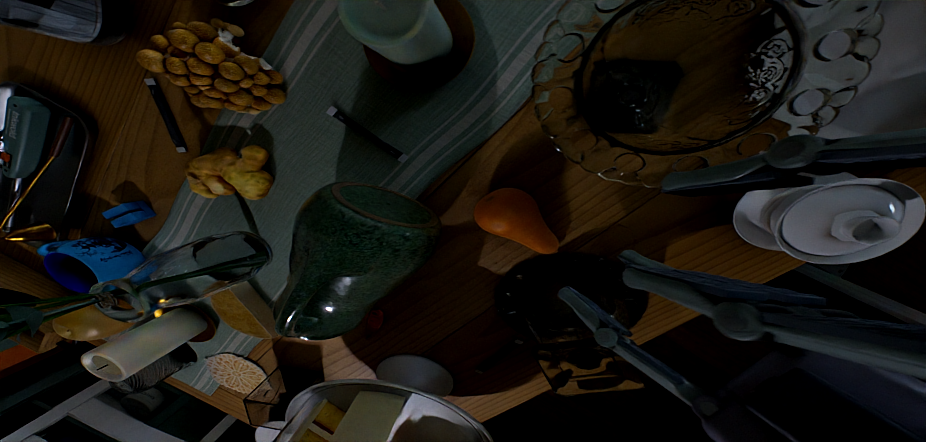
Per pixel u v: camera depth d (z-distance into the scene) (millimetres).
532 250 377
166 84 364
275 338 510
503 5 283
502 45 296
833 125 278
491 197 318
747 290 103
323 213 248
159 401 1746
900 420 116
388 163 360
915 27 245
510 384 471
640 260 229
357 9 226
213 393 599
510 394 479
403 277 295
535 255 379
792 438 116
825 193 248
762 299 102
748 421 137
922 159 78
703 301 106
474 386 484
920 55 251
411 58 261
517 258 384
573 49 289
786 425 118
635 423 1459
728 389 151
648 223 343
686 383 164
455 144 339
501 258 388
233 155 369
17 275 513
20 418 1529
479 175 350
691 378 1310
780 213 266
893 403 119
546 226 334
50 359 1590
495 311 421
